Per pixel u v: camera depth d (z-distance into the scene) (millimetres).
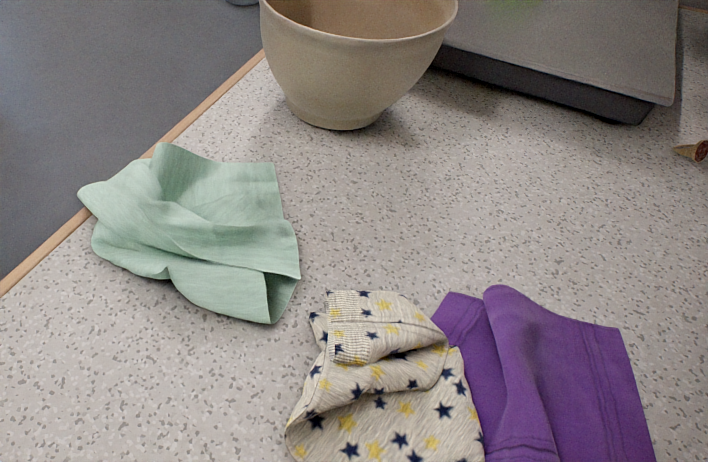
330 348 291
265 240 364
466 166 438
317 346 321
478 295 349
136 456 275
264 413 292
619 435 284
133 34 2362
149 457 275
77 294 343
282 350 318
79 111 1960
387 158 443
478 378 305
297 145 452
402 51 374
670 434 288
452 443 270
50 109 1965
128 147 1823
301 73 405
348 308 314
